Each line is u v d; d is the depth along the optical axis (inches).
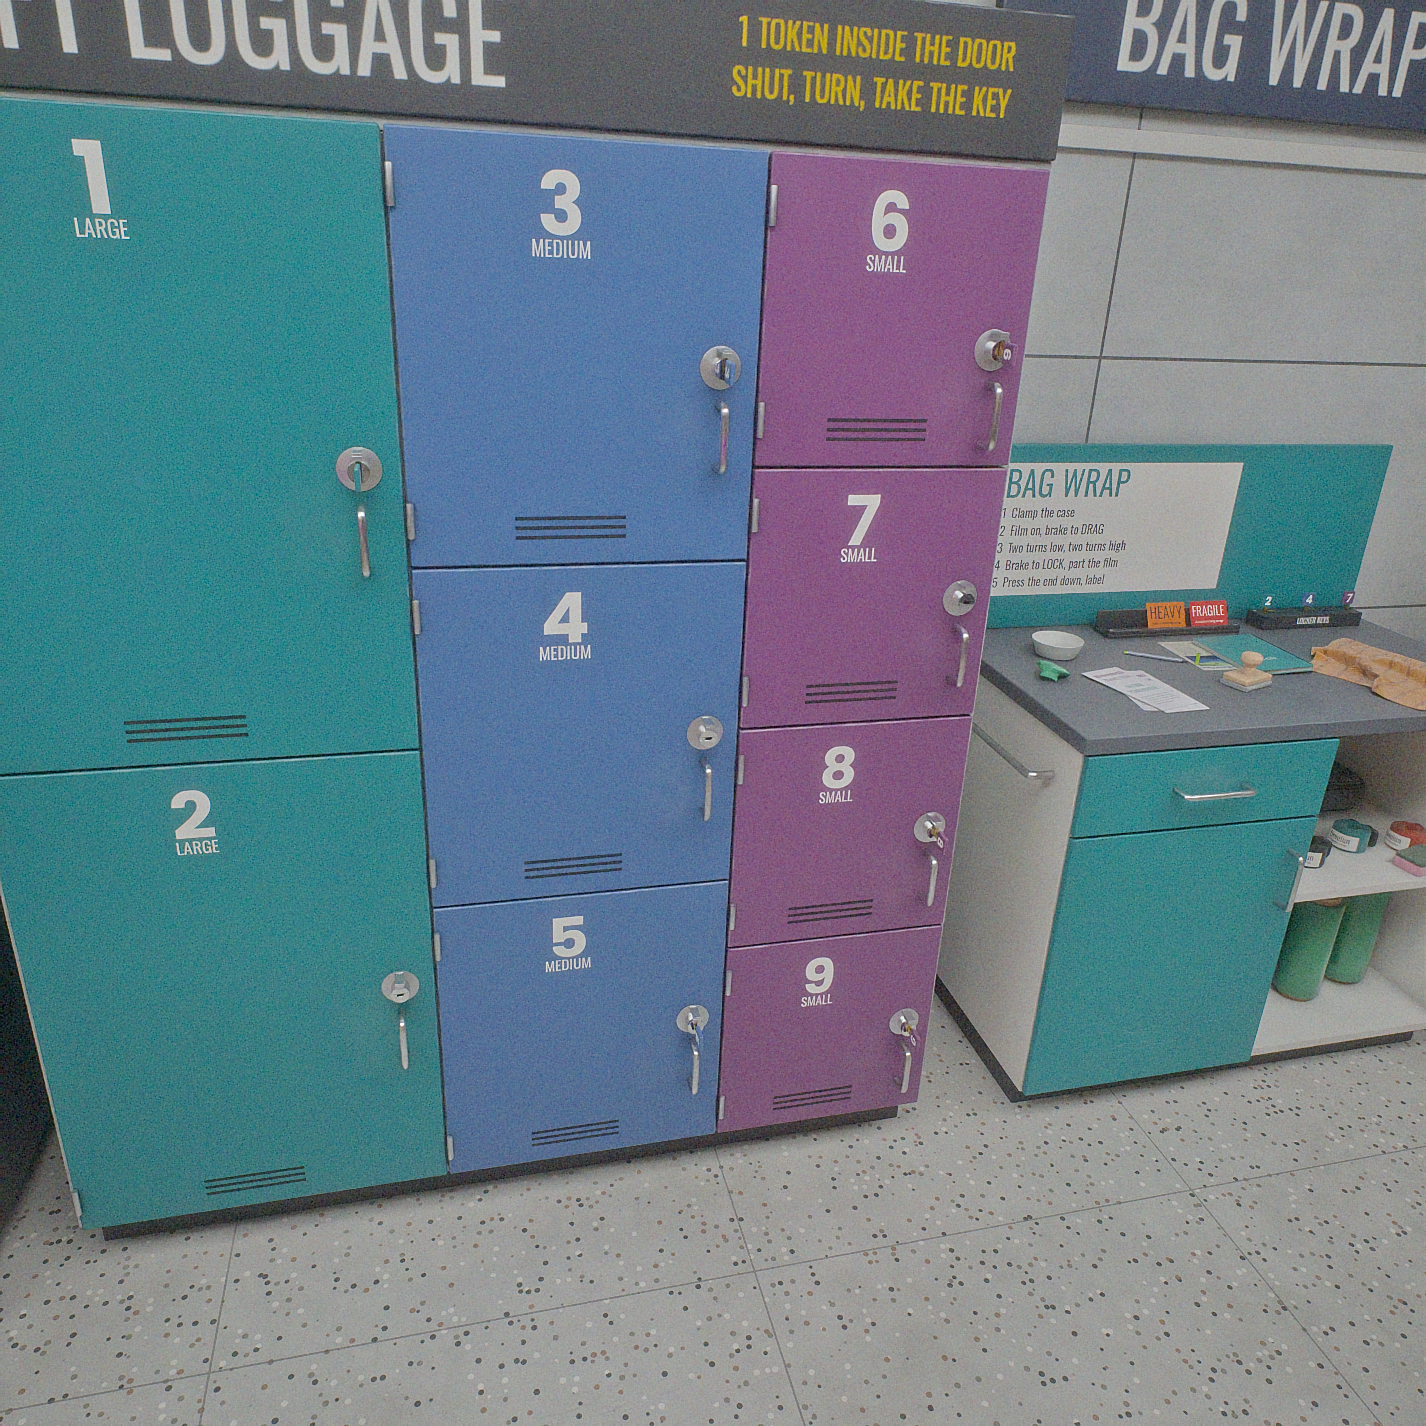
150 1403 66.61
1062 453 94.74
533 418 59.94
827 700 71.08
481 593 62.91
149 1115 70.48
